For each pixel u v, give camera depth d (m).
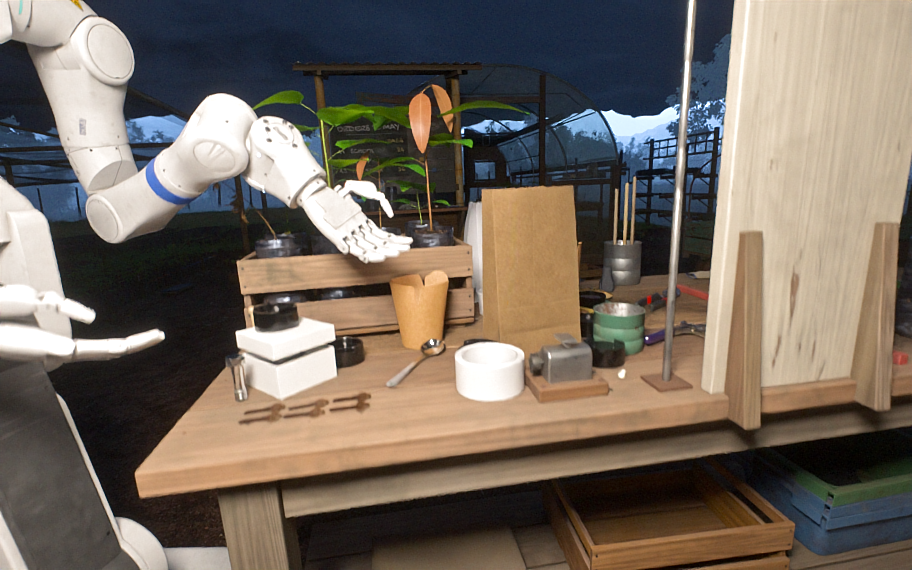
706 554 0.941
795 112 0.547
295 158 0.677
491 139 8.647
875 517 1.020
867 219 0.597
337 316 0.886
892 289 0.601
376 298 0.893
